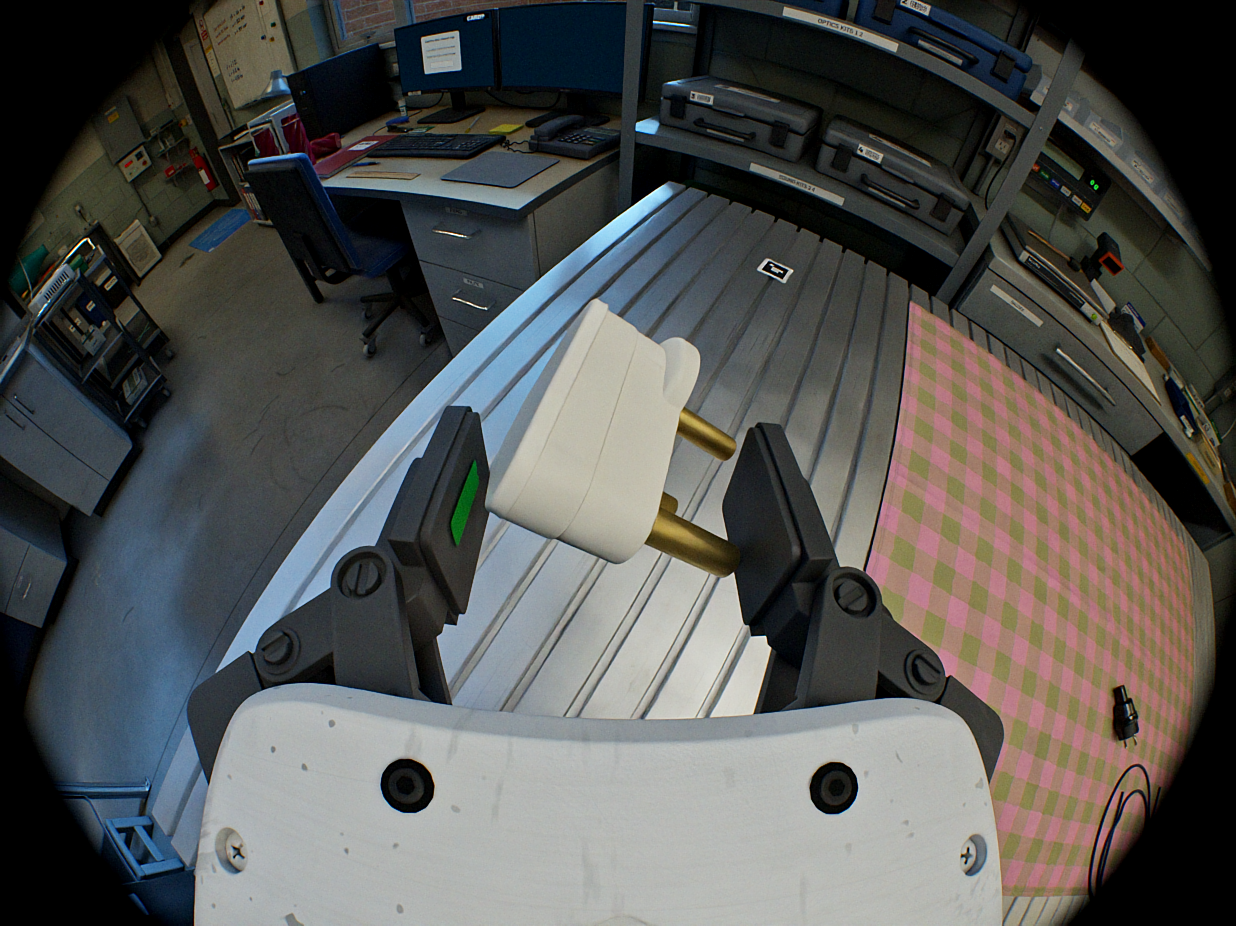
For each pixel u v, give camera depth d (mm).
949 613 334
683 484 395
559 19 703
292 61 1067
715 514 382
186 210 2399
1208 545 371
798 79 723
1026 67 238
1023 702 280
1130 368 410
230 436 1318
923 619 333
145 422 1337
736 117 656
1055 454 437
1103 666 279
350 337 1556
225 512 1165
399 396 1405
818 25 375
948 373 491
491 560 356
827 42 593
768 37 654
